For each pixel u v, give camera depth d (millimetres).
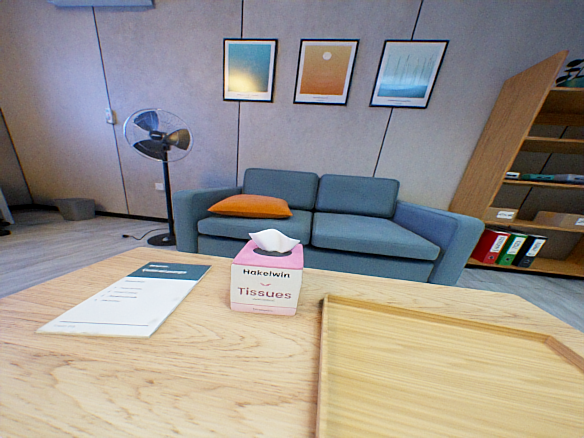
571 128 1275
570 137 1291
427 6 1170
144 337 247
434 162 1445
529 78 1076
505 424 184
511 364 250
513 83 1166
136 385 194
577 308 982
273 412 181
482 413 192
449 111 1329
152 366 214
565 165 1346
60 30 1476
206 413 176
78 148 1787
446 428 177
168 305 305
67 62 1547
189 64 1439
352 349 253
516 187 1430
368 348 257
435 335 290
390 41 1236
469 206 1331
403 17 1201
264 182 1366
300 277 283
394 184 1294
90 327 252
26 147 1854
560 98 1056
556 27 1129
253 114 1497
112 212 1972
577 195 1397
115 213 1962
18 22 1496
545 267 1349
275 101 1447
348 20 1239
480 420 186
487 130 1293
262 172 1365
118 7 1378
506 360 256
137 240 1407
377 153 1475
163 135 1164
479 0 1133
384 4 1192
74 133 1742
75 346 230
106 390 188
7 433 153
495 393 212
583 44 1138
